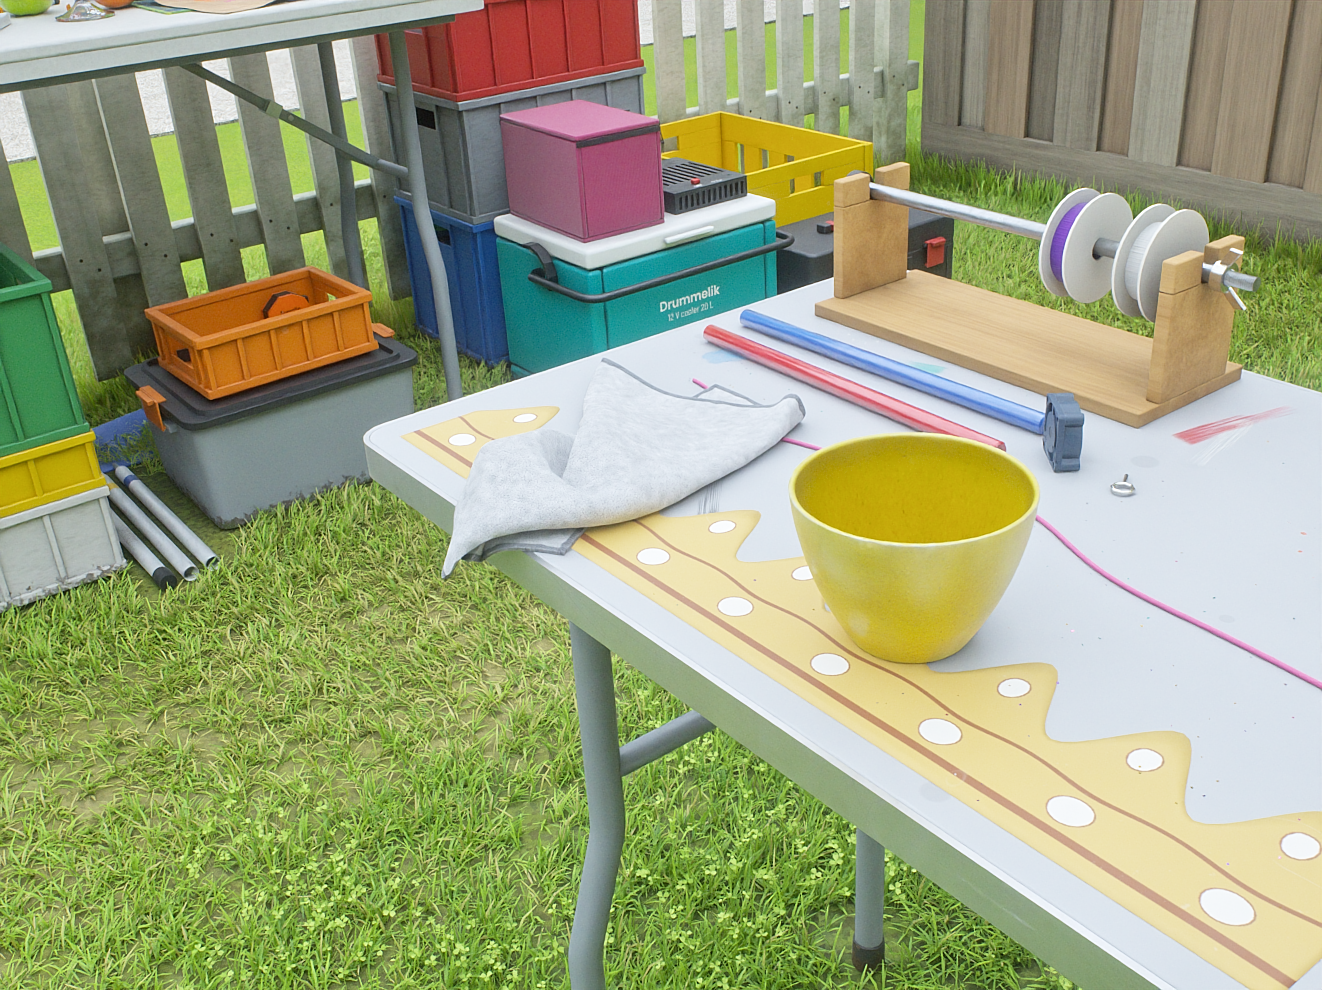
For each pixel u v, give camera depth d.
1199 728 0.518
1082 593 0.607
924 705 0.540
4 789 1.508
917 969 1.215
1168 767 0.499
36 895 1.353
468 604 1.810
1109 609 0.594
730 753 1.489
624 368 0.832
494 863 1.366
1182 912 0.436
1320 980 0.410
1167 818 0.475
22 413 1.775
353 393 2.065
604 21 2.425
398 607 1.812
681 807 1.430
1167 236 0.742
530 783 1.473
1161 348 0.744
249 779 1.498
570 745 1.528
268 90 2.470
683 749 1.515
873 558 0.519
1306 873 0.449
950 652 0.563
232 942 1.278
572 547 0.668
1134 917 0.436
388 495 2.063
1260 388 0.791
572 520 0.664
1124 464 0.715
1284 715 0.523
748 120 2.978
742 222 2.324
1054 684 0.548
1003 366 0.817
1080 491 0.691
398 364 2.083
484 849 1.389
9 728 1.608
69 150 2.300
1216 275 0.730
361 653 1.705
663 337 0.916
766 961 1.228
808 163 2.634
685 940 1.221
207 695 1.646
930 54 3.446
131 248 2.435
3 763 1.560
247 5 1.781
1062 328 0.867
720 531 0.674
